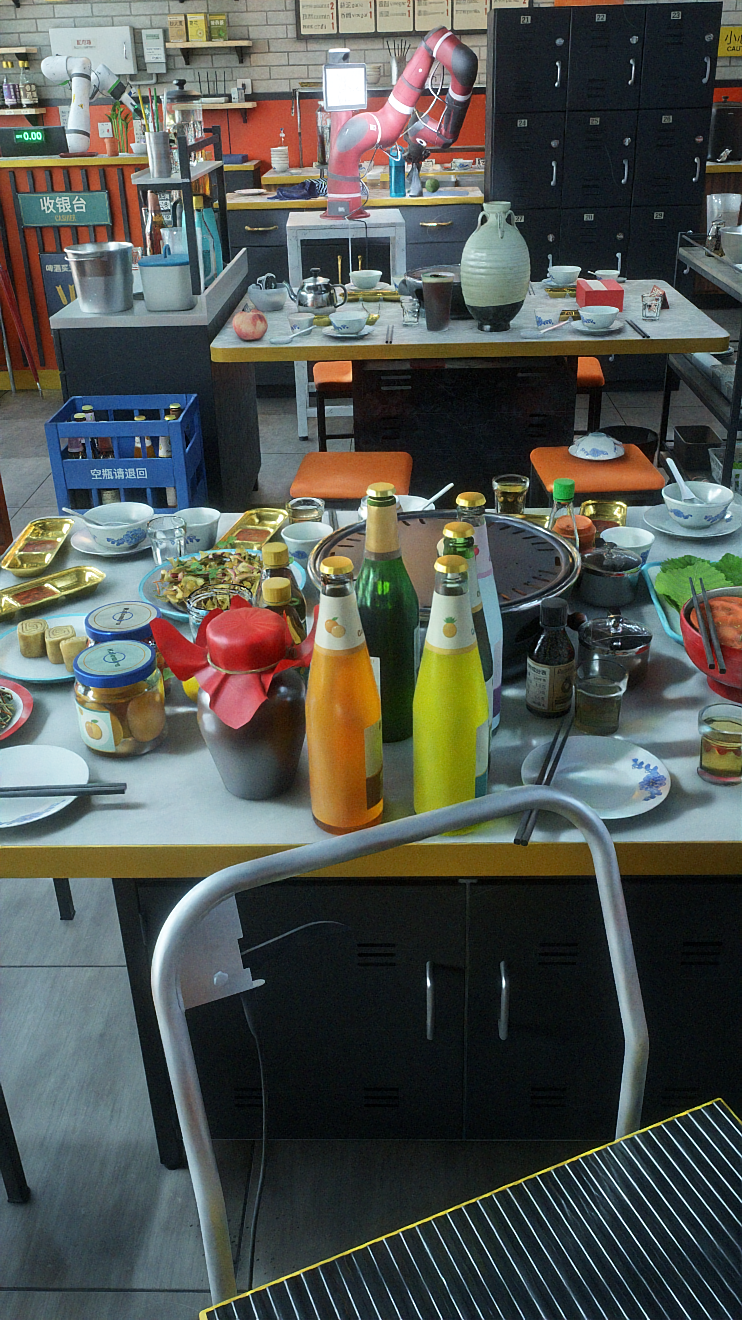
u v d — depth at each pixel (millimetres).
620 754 1184
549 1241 833
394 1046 1495
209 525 1718
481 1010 1460
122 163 5150
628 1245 828
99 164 5155
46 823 1123
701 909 1373
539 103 4762
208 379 3191
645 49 4658
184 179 2944
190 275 3059
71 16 6921
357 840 896
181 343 3145
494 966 1424
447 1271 814
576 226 4989
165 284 3111
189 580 1525
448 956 1418
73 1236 1538
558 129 4807
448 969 1428
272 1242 1522
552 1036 1479
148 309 3157
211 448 3286
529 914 1383
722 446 4584
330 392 3961
